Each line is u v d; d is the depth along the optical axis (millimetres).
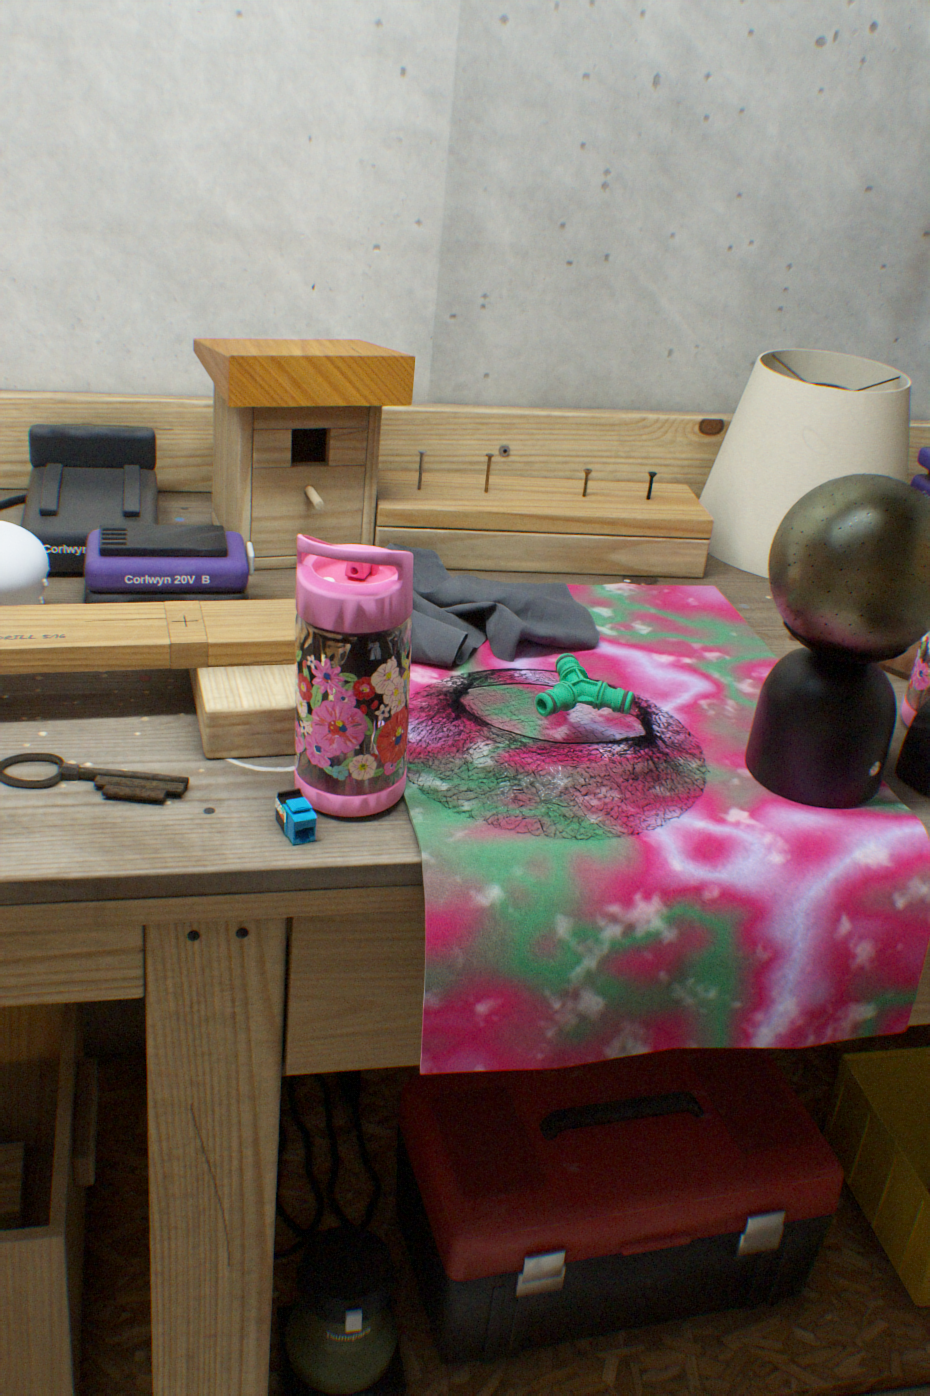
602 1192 1256
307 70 1169
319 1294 1189
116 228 1196
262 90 1169
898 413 1226
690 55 1229
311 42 1159
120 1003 1594
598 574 1222
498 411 1328
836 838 876
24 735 894
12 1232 1061
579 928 822
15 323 1216
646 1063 1410
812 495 857
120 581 1020
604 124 1242
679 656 1078
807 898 858
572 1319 1302
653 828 863
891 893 875
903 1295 1407
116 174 1176
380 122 1201
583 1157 1291
